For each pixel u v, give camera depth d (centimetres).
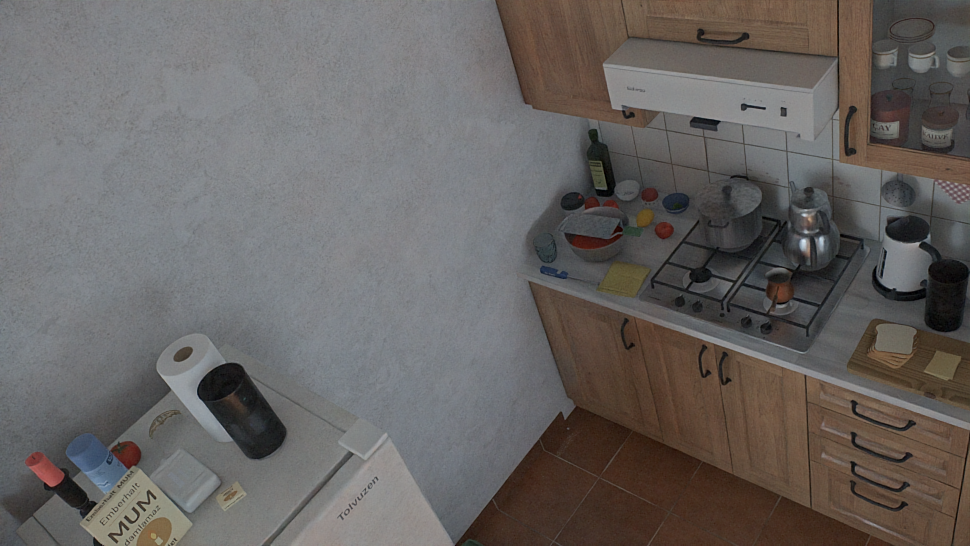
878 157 209.9
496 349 311.3
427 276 271.3
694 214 303.8
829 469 269.8
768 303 260.9
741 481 319.1
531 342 328.1
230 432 166.7
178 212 198.1
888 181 251.7
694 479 325.3
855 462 258.8
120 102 180.8
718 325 260.2
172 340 205.8
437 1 243.4
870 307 250.2
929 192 245.4
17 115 165.9
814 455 269.8
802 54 204.3
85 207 181.0
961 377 222.1
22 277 174.7
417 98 247.4
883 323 235.8
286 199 220.9
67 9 167.9
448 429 301.5
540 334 331.5
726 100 210.0
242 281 217.0
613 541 315.1
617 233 288.8
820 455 267.7
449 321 286.0
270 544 156.3
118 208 186.6
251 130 207.4
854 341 242.5
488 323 303.3
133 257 192.4
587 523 323.7
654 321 272.5
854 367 233.7
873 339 239.0
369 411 267.0
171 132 191.5
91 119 177.1
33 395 183.0
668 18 221.9
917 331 230.6
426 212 263.1
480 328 300.4
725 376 271.6
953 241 251.5
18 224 171.4
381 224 249.6
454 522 319.9
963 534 248.7
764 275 254.0
